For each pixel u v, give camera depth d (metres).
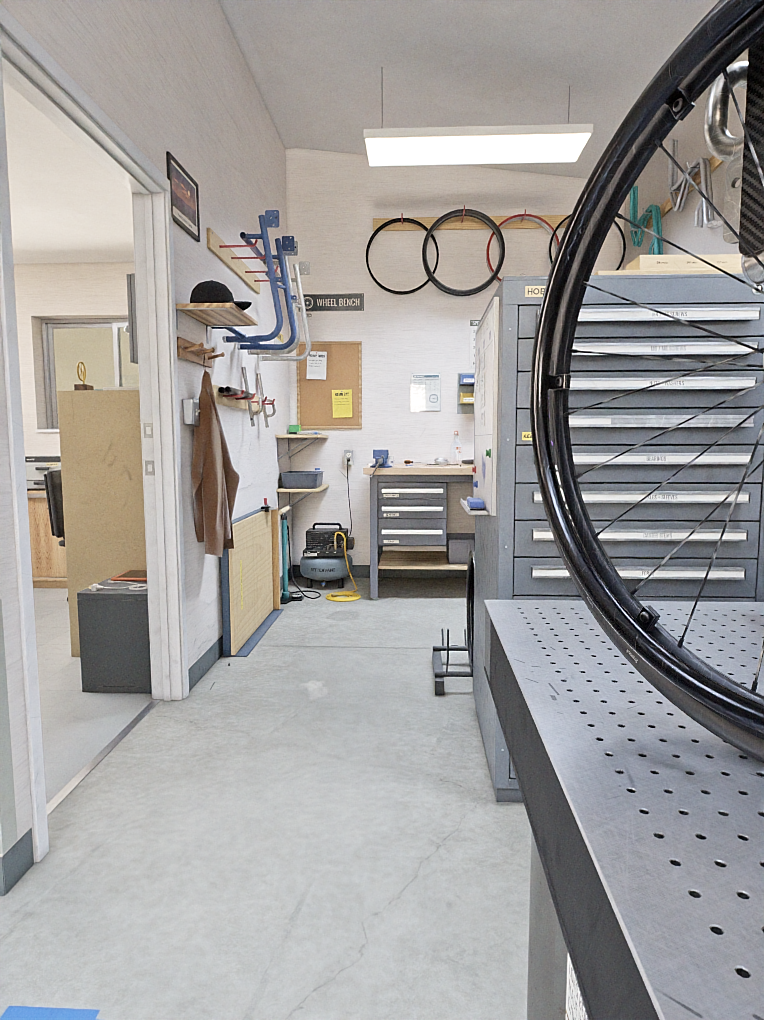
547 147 3.529
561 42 3.147
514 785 1.861
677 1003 0.269
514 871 1.594
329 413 4.888
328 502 4.972
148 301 2.480
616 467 1.755
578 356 1.729
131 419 3.046
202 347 2.628
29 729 1.593
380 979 1.274
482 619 2.217
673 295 1.699
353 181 4.716
